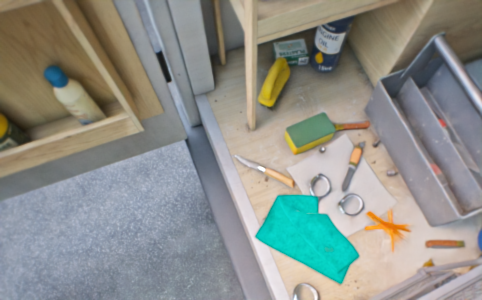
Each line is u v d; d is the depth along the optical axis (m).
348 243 0.747
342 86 0.875
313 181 0.797
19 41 0.506
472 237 0.777
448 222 0.713
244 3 0.498
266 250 0.746
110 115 0.697
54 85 0.546
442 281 0.676
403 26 0.695
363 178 0.805
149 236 1.351
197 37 0.676
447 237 0.772
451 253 0.762
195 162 0.974
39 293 1.273
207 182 0.955
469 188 0.743
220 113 0.837
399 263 0.750
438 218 0.731
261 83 0.867
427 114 0.779
